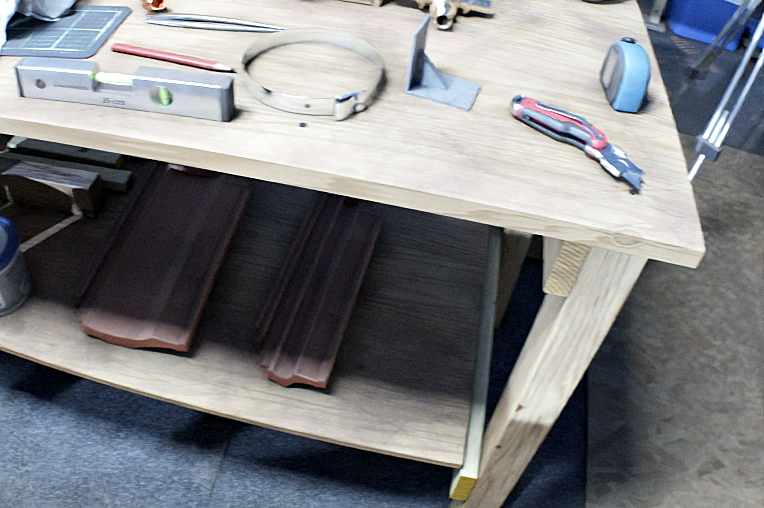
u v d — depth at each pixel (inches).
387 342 45.36
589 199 24.25
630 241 23.50
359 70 28.62
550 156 25.79
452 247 52.09
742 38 114.73
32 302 44.16
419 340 45.73
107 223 50.18
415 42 26.09
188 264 45.78
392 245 51.60
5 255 40.30
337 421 40.85
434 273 50.06
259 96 26.14
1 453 47.76
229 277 47.82
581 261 25.71
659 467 53.18
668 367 60.73
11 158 49.73
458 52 30.61
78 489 47.09
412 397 42.58
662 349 62.19
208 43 29.22
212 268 45.64
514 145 26.01
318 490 49.99
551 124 26.17
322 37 29.77
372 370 43.70
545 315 31.10
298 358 41.74
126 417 52.20
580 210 23.77
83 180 48.68
